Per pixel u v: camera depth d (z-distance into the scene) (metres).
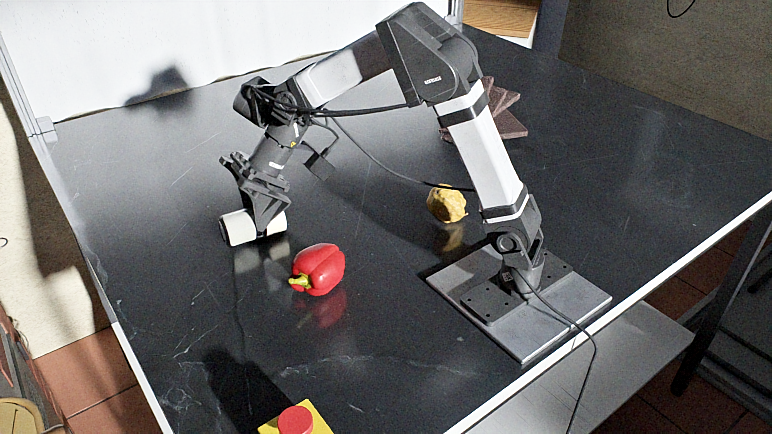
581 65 2.901
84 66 1.352
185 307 0.877
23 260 1.670
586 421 1.423
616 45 2.703
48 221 1.659
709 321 1.563
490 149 0.766
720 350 1.864
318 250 0.881
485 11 2.312
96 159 1.227
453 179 1.174
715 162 1.236
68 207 1.085
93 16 1.298
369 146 1.281
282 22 1.611
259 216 0.958
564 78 1.596
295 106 0.819
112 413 1.690
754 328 1.942
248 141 1.295
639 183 1.167
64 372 1.808
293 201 1.106
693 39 2.404
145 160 1.225
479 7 2.355
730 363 1.821
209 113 1.406
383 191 1.137
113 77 1.389
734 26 2.258
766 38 2.182
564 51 2.806
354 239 1.014
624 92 1.524
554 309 0.831
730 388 1.737
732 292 1.477
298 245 0.999
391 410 0.733
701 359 1.662
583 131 1.345
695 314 1.964
